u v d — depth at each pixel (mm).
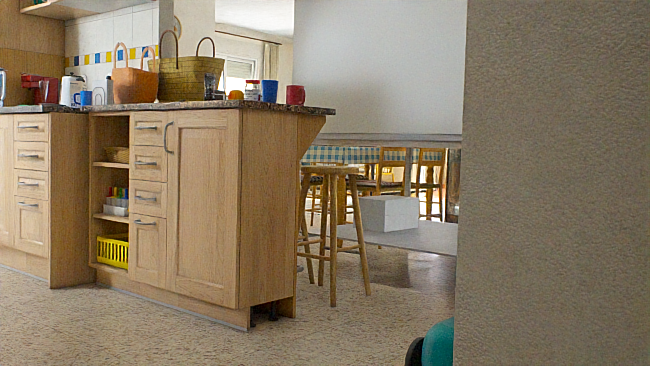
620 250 1175
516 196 1305
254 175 2482
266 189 2537
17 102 3955
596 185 1199
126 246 3035
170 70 3215
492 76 1332
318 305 2941
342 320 2700
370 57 3340
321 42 3568
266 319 2683
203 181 2557
